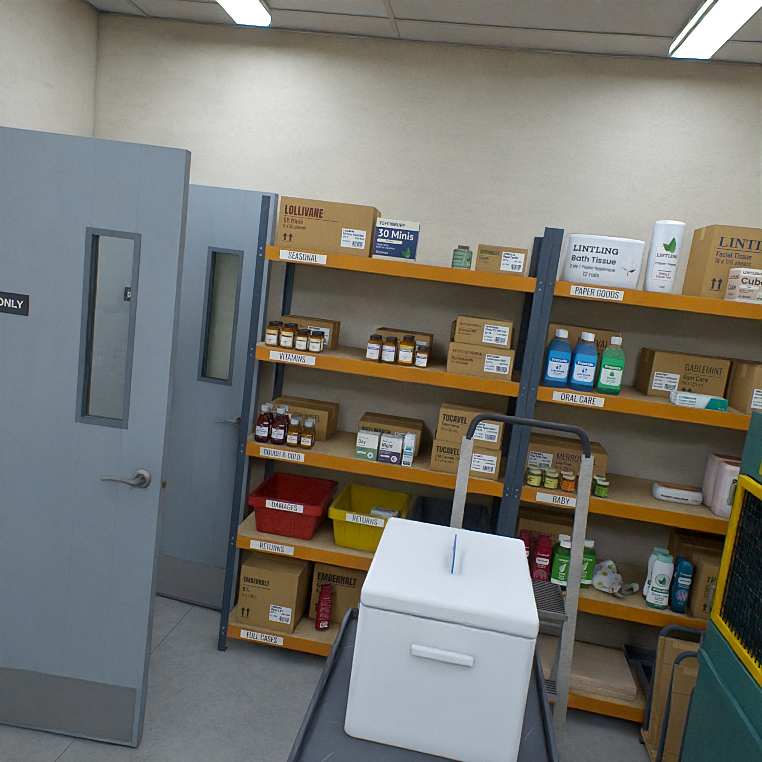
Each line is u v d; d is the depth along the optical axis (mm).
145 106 3370
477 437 2862
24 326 2304
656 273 2686
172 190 2186
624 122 3062
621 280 2705
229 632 3123
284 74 3252
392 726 1333
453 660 1282
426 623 1295
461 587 1360
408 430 3101
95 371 3493
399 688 1321
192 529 3459
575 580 2332
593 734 2888
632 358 3188
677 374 2896
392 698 1325
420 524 1680
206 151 3355
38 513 2393
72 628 2438
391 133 3214
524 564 1516
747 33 2659
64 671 2465
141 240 2219
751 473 2171
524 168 3148
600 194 3115
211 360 3493
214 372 3499
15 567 2431
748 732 1873
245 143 3322
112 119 3403
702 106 3009
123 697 2451
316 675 3039
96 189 2213
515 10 2681
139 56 3342
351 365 2877
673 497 2894
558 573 2892
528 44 3020
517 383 2785
